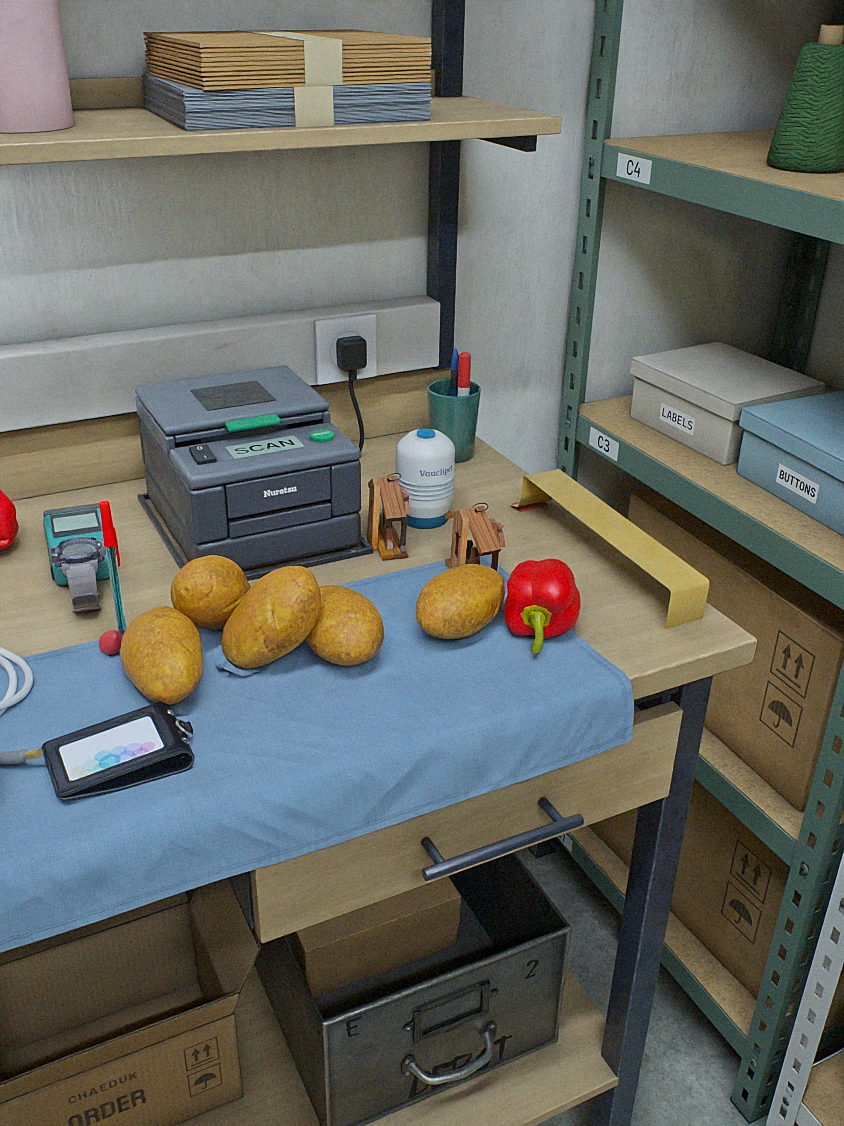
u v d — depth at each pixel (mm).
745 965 1593
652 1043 1683
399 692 975
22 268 1214
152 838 820
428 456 1209
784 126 1224
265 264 1339
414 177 1376
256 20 1207
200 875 849
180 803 839
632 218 1554
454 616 1006
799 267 1709
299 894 950
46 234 1209
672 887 1253
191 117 1013
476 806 1004
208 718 936
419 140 1100
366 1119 1337
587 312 1515
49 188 1189
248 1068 1405
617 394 1690
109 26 1144
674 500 1426
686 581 1070
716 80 1513
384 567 1178
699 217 1607
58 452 1306
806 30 1543
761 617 1388
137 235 1254
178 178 1246
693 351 1567
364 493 1341
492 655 1028
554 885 1969
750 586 1397
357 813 896
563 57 1393
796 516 1303
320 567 1176
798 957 1397
